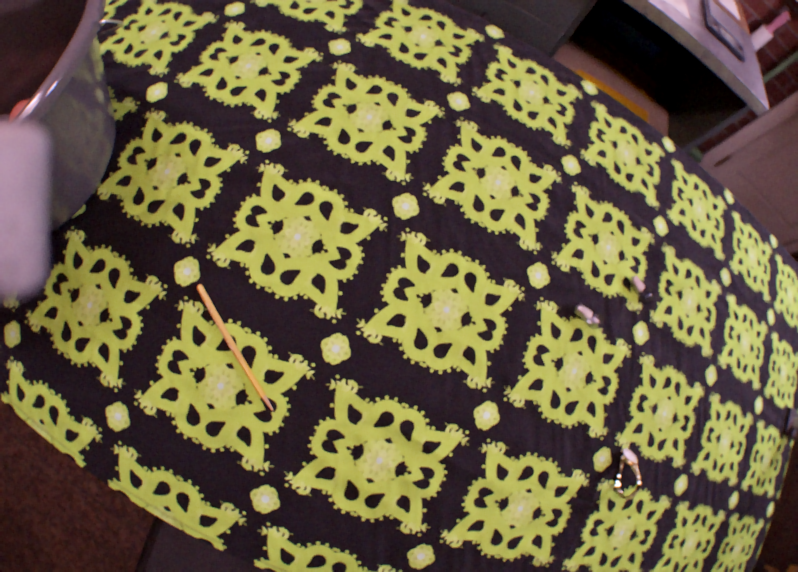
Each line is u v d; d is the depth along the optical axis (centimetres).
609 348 55.6
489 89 62.1
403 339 50.0
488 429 49.4
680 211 65.6
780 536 144.6
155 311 44.5
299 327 47.8
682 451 54.4
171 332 44.4
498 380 51.1
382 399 47.8
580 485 49.8
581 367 53.9
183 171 49.1
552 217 58.5
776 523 145.7
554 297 55.5
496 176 58.1
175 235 47.1
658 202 64.6
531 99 63.5
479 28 65.5
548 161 60.9
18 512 85.1
